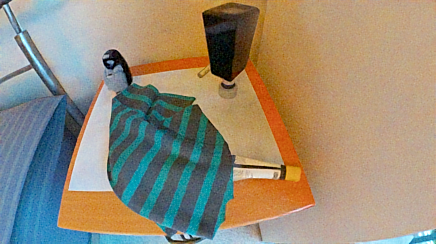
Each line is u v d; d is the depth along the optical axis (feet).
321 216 0.799
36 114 0.859
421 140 0.277
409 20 0.249
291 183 0.769
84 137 0.944
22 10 0.763
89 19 1.092
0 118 0.707
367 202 0.486
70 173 0.781
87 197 0.706
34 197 0.734
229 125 1.000
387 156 0.409
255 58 1.731
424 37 0.219
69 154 1.315
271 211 0.690
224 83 1.067
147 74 1.340
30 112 0.830
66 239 0.962
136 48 1.433
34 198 0.730
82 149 0.887
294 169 0.729
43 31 1.001
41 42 1.070
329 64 0.679
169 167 0.793
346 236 0.575
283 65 1.136
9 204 0.493
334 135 0.709
